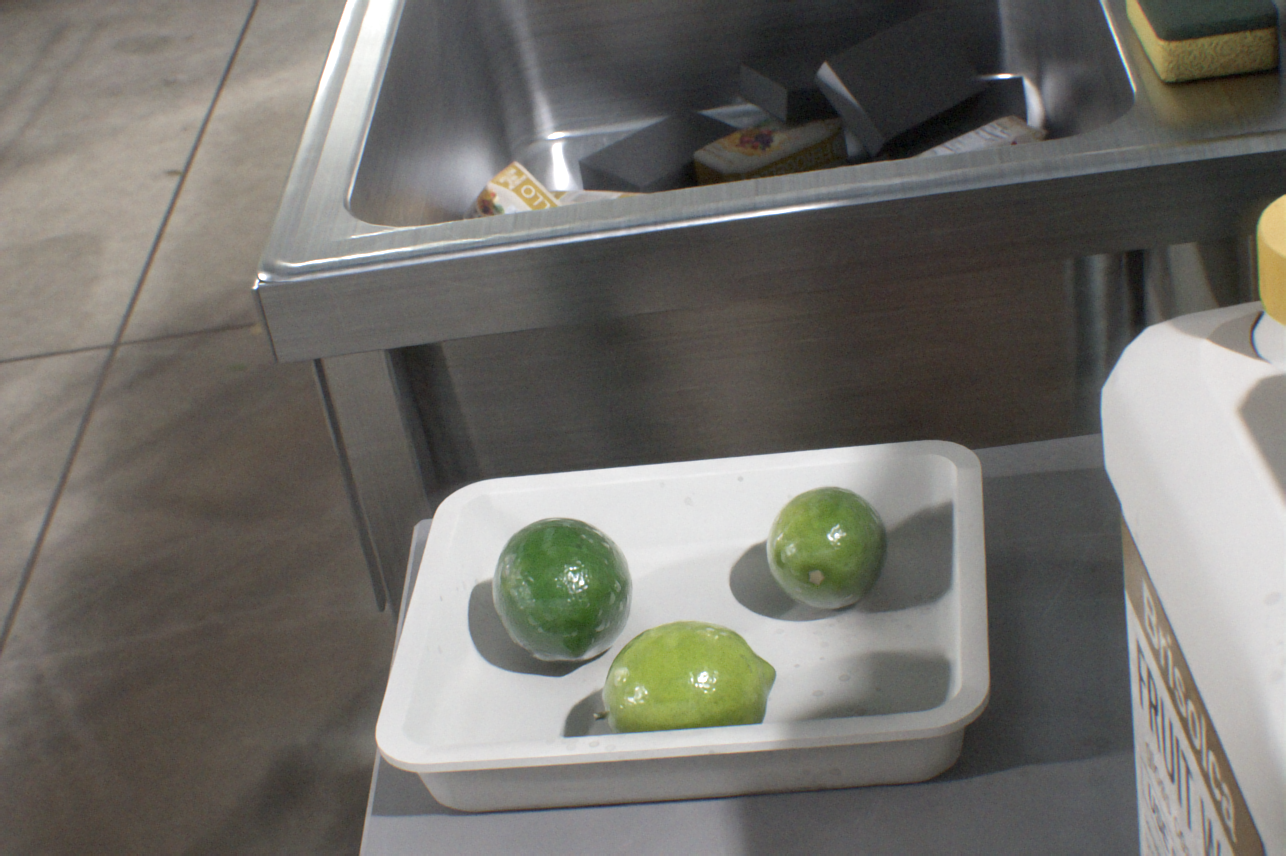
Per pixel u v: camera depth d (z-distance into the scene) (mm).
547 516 974
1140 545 612
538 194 1548
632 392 1281
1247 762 523
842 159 1685
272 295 1206
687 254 1188
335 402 1253
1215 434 583
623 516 971
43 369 3010
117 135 3596
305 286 1202
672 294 1201
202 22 3932
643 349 1265
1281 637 519
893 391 1278
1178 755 623
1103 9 1320
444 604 925
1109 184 1162
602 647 914
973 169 1175
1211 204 1166
